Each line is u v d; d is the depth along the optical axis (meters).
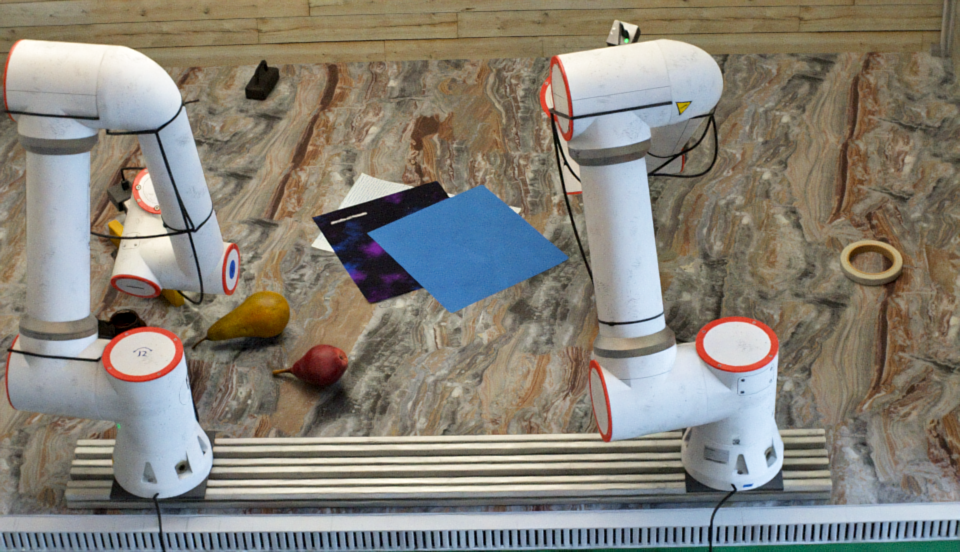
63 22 4.042
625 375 2.979
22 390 3.082
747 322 3.057
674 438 3.202
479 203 3.717
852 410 3.270
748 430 3.049
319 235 3.666
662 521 3.112
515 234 3.646
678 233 3.629
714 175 3.752
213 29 4.045
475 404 3.321
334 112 3.954
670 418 3.001
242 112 3.969
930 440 3.209
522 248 3.615
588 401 3.315
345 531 3.128
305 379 3.348
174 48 4.073
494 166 3.801
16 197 3.797
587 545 3.137
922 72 3.976
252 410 3.333
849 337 3.402
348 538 3.139
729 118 3.884
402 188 3.761
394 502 3.149
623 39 3.440
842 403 3.283
